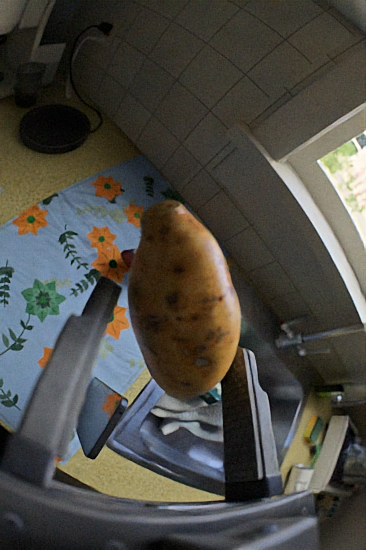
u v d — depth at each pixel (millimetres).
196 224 84
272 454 69
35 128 340
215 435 561
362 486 510
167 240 78
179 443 495
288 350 610
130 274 88
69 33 325
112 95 442
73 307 322
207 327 81
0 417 185
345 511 469
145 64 350
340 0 82
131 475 261
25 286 282
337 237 464
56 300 308
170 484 286
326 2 112
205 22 237
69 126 396
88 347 61
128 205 448
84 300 337
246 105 332
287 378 608
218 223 546
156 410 481
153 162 527
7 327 246
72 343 58
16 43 220
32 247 306
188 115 401
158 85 378
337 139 335
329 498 527
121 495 230
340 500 556
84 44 348
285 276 532
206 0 196
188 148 455
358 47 151
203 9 214
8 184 299
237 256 578
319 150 372
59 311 306
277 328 608
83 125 420
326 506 498
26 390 231
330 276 414
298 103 275
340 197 406
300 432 537
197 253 78
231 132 347
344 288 409
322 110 261
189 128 421
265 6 171
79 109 444
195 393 94
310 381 638
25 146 333
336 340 544
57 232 341
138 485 256
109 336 342
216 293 82
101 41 316
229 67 293
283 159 373
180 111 402
